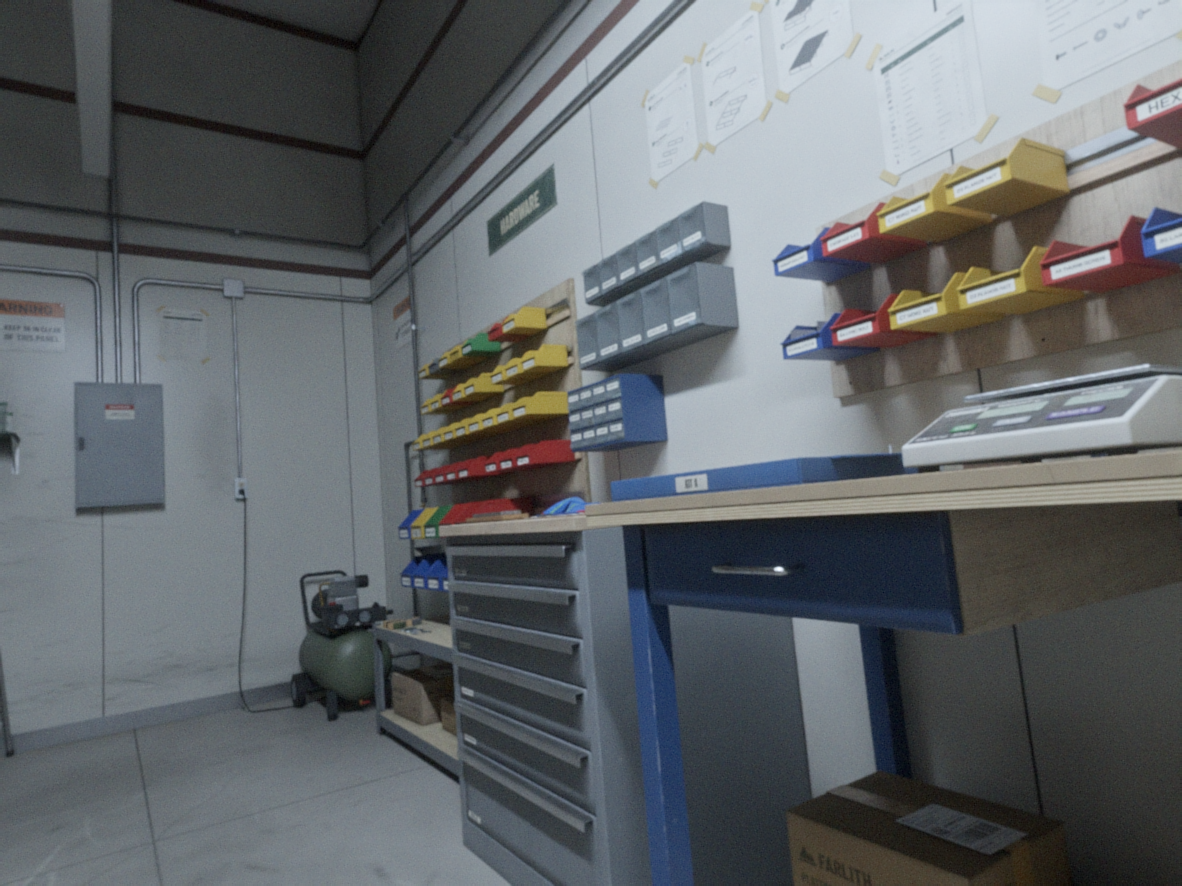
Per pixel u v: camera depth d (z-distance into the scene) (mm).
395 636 3095
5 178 3814
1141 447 868
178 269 4163
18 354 3743
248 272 4354
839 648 1736
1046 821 1169
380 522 4577
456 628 2139
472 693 2047
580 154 2640
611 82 2476
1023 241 1363
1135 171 1220
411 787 2599
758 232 1930
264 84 4547
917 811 1227
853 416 1693
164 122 4229
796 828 1252
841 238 1457
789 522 987
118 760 3273
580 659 1576
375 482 4591
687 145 2157
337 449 4495
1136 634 1244
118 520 3871
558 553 1600
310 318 4508
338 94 4785
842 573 918
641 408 2207
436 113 3773
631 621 1288
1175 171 1177
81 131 3323
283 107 4590
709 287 1949
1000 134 1415
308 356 4473
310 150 4643
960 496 744
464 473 3007
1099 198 1262
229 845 2256
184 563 4001
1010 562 869
